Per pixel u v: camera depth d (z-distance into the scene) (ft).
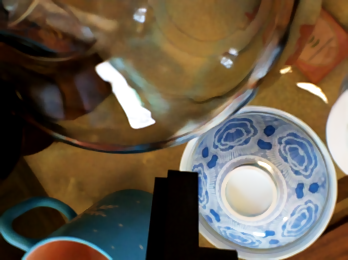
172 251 0.262
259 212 1.342
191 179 0.317
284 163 1.315
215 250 0.310
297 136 1.343
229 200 1.357
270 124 1.351
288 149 1.322
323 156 1.350
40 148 1.751
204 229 1.458
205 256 0.303
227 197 1.354
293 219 1.340
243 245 1.434
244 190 1.344
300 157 1.324
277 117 1.367
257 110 1.370
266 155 1.321
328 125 1.035
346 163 1.037
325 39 2.025
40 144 1.748
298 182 1.317
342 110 1.022
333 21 2.007
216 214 1.388
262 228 1.354
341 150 1.035
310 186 1.328
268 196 1.329
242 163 1.338
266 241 1.382
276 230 1.353
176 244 0.267
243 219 1.337
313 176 1.331
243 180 1.340
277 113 1.352
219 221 1.393
